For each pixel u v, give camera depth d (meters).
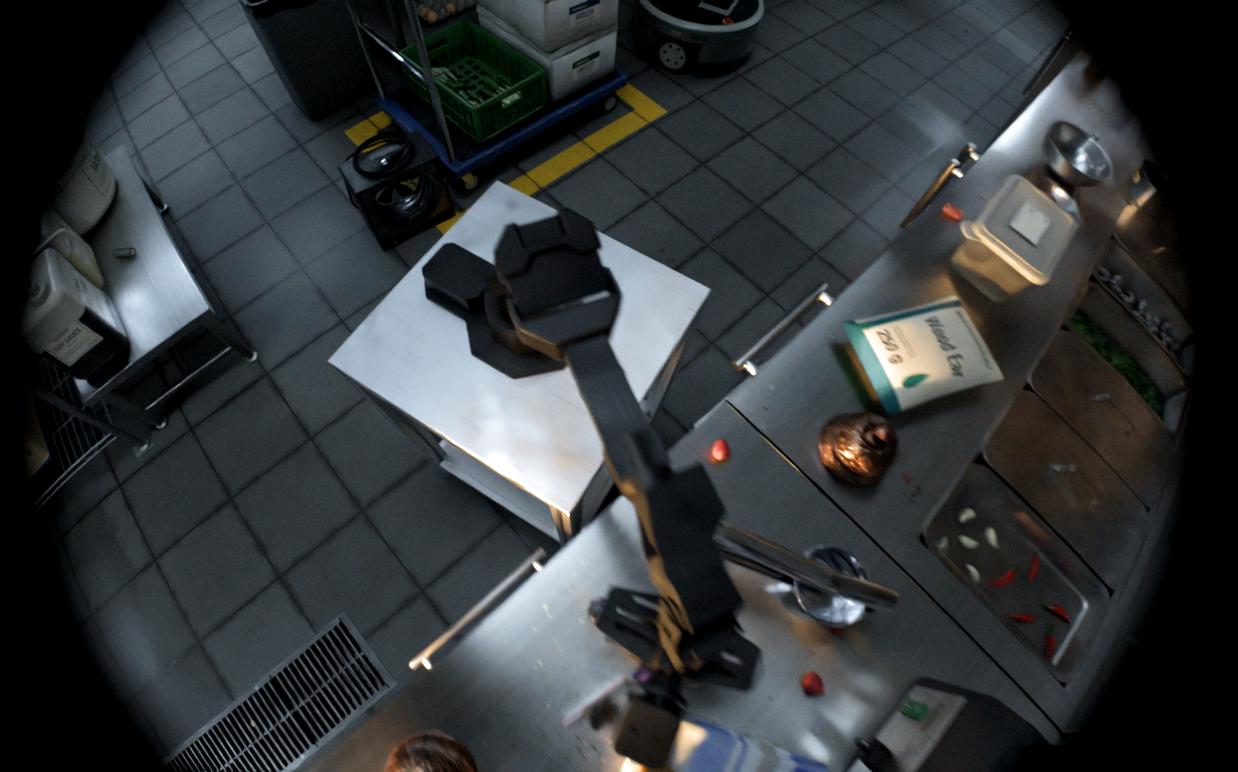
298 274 1.792
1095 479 0.728
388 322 0.874
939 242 0.893
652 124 2.186
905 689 0.602
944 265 0.873
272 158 2.010
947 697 0.515
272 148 2.032
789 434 0.730
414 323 0.876
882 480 0.711
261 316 1.717
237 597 1.361
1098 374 0.807
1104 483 0.727
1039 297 0.862
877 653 0.619
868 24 2.658
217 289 1.750
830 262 1.946
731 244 1.950
